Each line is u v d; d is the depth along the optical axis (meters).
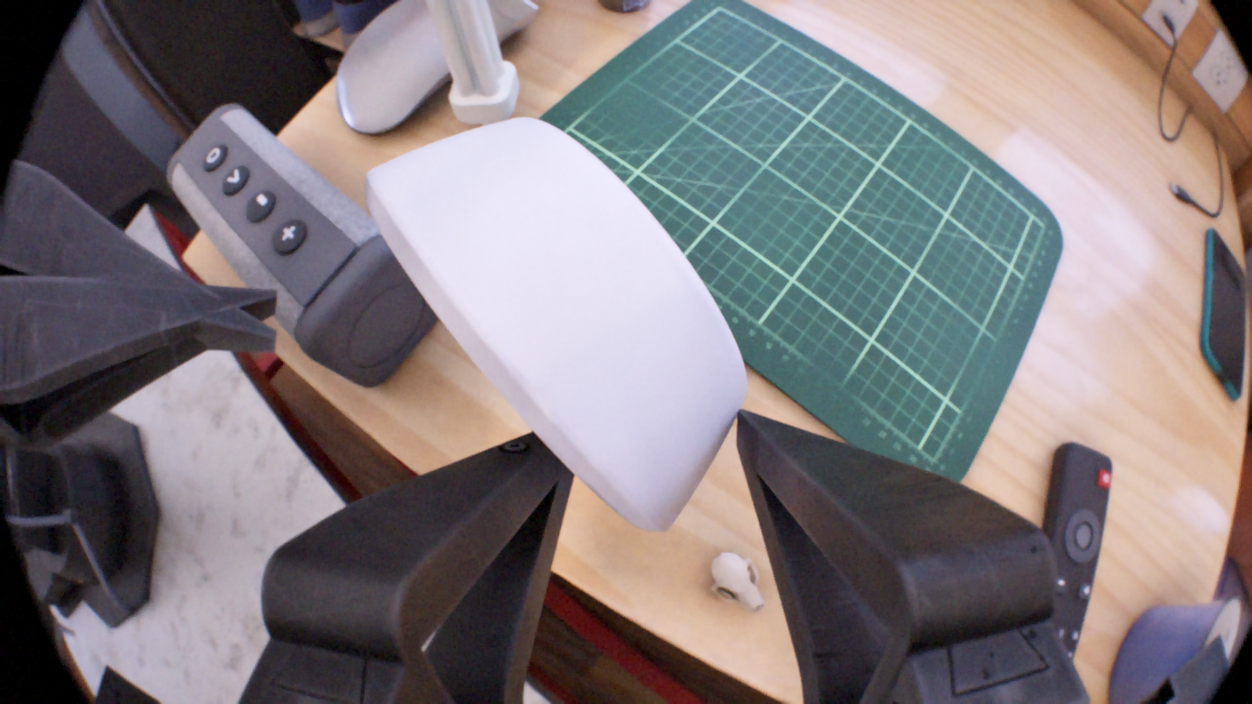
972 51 0.336
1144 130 0.331
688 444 0.101
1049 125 0.317
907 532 0.055
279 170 0.203
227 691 0.286
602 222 0.090
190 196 0.201
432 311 0.245
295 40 0.831
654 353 0.091
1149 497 0.235
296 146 0.292
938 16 0.346
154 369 0.079
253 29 0.753
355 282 0.187
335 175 0.285
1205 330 0.264
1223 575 0.336
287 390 0.848
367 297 0.196
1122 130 0.326
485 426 0.244
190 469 0.338
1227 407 0.254
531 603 0.089
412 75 0.305
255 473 0.341
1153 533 0.228
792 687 0.211
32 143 0.481
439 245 0.081
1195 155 0.333
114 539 0.293
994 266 0.273
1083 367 0.260
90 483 0.278
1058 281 0.276
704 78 0.306
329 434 0.828
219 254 0.269
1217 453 0.243
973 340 0.259
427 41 0.306
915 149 0.295
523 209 0.086
